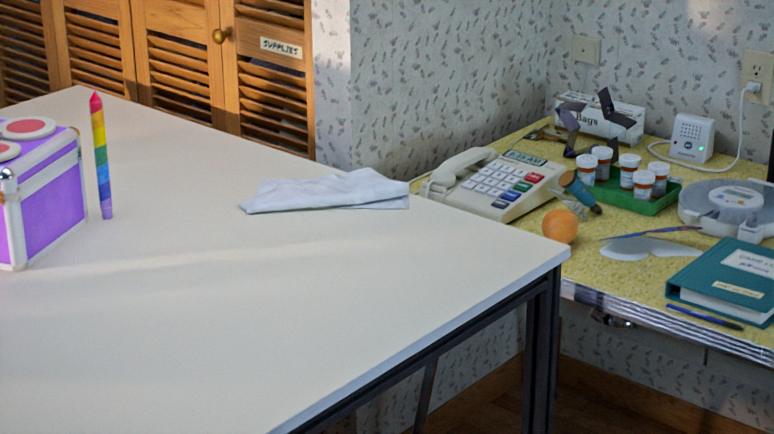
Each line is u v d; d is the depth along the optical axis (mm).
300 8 2727
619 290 2362
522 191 2644
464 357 3267
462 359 3262
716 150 2977
